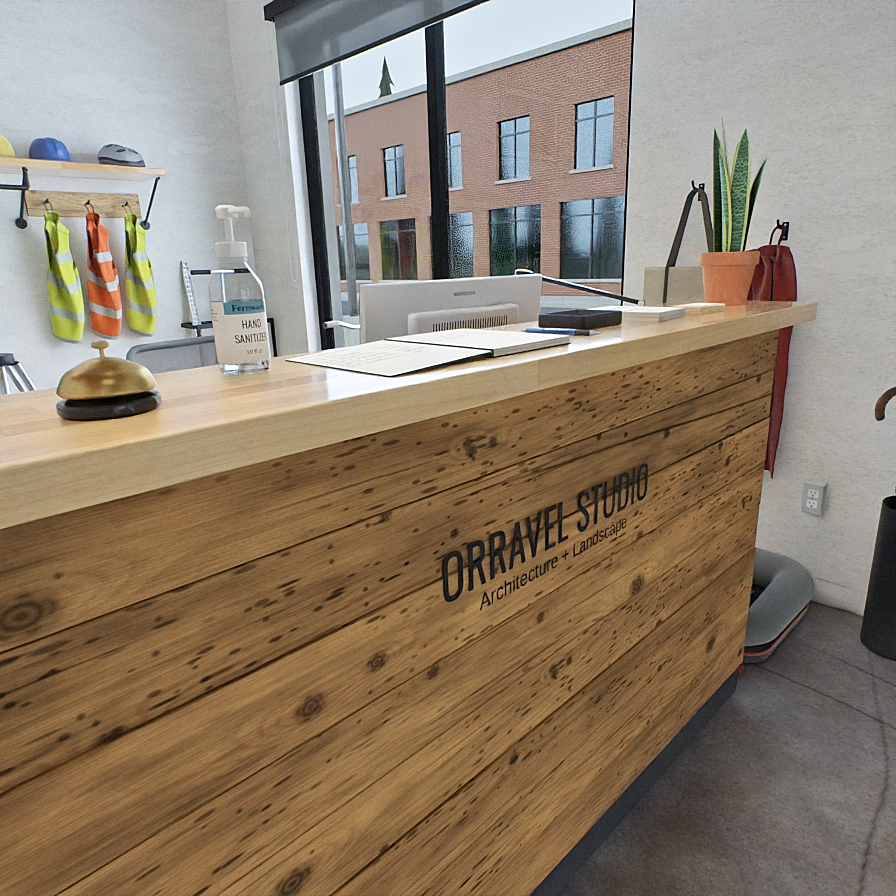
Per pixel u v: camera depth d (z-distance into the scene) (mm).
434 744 909
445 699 907
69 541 524
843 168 1997
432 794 926
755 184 1461
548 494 1001
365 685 789
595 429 1062
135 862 616
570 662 1142
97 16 3721
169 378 750
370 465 735
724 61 2171
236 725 668
